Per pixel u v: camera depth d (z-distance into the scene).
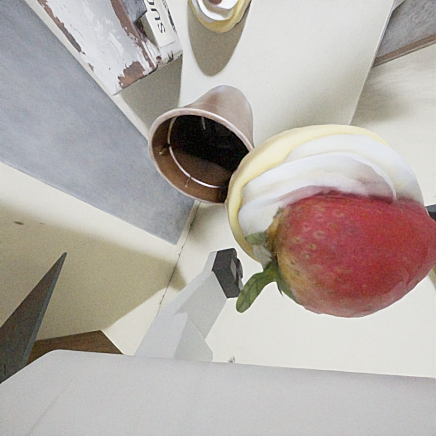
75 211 0.229
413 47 0.534
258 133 0.259
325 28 0.144
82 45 0.137
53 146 0.198
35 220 0.191
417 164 0.300
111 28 0.121
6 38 0.165
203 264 0.394
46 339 0.187
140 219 0.317
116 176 0.273
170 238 0.399
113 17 0.115
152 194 0.348
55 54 0.202
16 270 0.177
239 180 0.054
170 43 0.159
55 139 0.200
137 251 0.324
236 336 0.267
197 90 0.222
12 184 0.176
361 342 0.199
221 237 0.421
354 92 0.180
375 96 0.483
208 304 0.050
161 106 0.258
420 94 0.404
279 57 0.169
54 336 0.204
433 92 0.388
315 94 0.191
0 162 0.168
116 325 0.280
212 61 0.187
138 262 0.325
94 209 0.252
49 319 0.201
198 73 0.202
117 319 0.282
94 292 0.249
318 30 0.146
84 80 0.231
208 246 0.423
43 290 0.164
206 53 0.182
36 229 0.192
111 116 0.267
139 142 0.319
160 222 0.368
